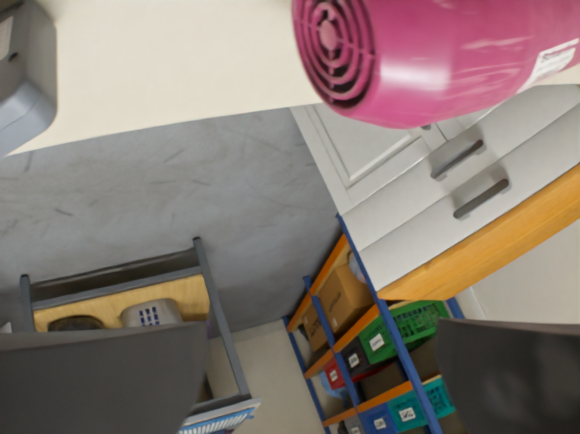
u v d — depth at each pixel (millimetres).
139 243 2126
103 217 1842
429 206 1213
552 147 1027
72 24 161
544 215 1190
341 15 142
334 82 160
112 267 2231
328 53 162
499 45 136
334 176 1413
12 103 117
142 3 166
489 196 1077
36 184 1513
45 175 1495
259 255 2729
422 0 124
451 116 162
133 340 72
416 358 2967
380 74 135
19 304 2211
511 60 143
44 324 2054
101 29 169
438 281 1362
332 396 3550
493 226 1095
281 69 228
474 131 1164
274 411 3684
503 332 72
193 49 197
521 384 65
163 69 200
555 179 1020
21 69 119
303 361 3877
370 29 133
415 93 141
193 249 2371
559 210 1218
